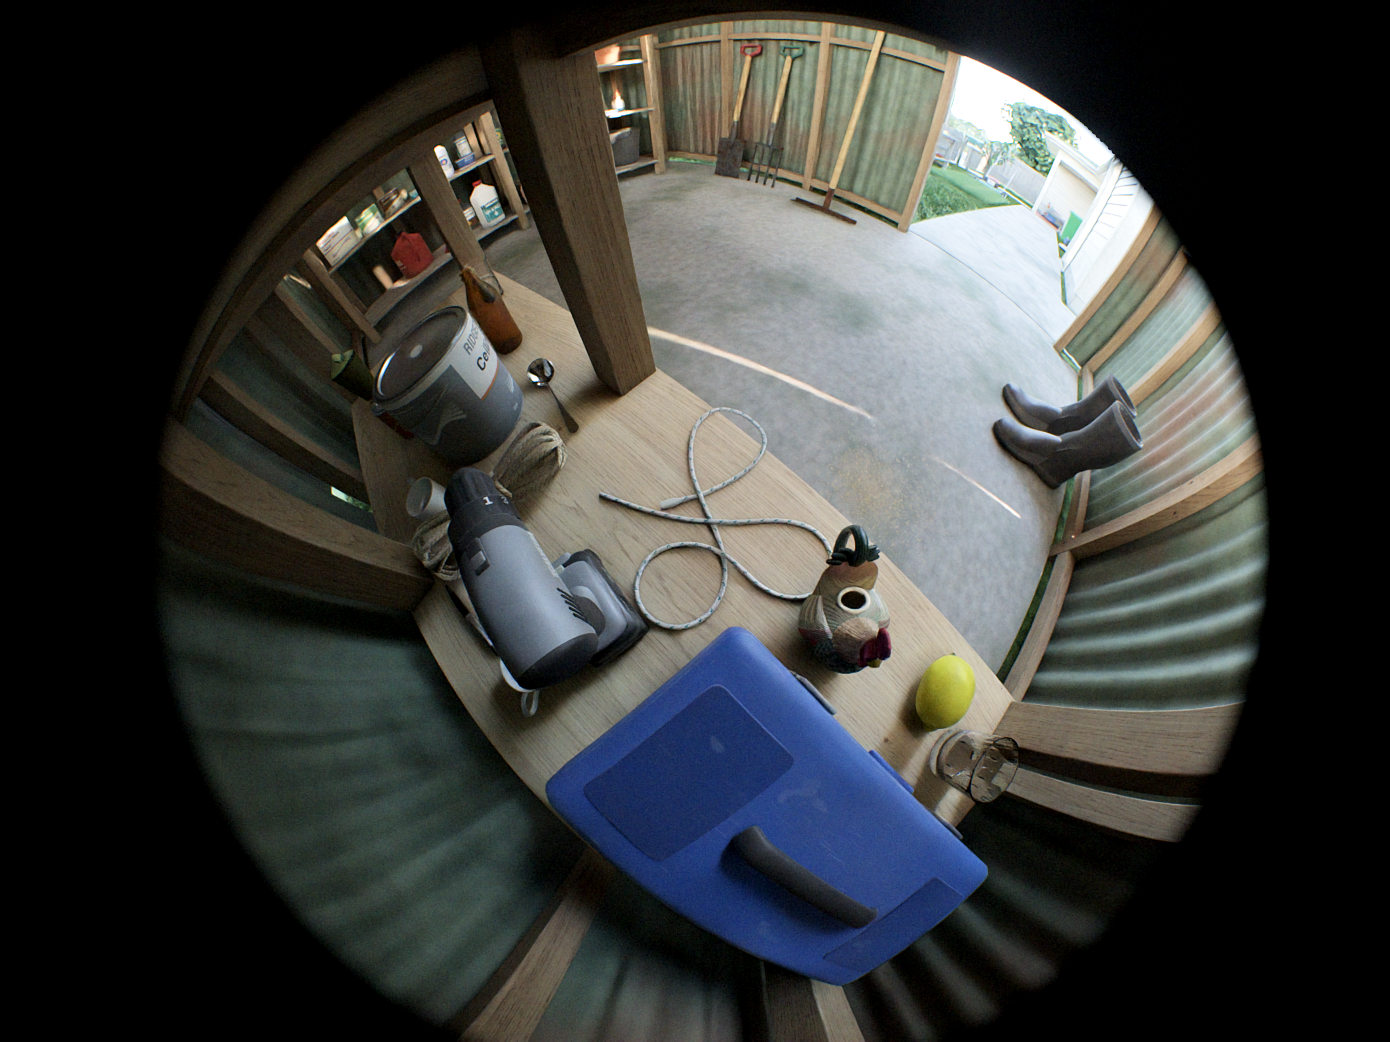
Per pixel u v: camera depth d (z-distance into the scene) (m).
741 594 0.403
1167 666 0.145
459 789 0.302
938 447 0.697
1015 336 0.847
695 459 0.450
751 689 0.209
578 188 0.181
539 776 0.344
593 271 0.277
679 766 0.194
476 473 0.229
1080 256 0.895
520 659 0.176
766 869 0.156
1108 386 0.390
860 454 0.691
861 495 0.666
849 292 0.851
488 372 0.377
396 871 0.118
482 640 0.380
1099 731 0.160
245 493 0.102
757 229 0.972
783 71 0.430
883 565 0.408
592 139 0.138
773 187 1.144
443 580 0.413
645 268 0.893
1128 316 0.383
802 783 0.190
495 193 0.826
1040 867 0.149
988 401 0.742
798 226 0.989
